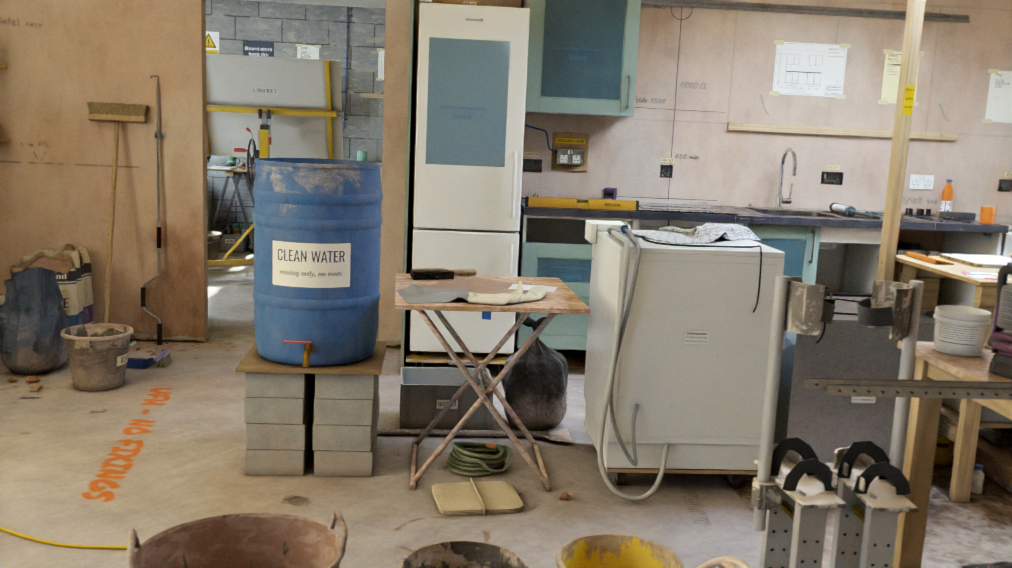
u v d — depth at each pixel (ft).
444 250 16.051
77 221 17.638
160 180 17.630
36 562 9.200
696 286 11.180
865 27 18.175
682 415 11.436
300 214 11.122
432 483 11.653
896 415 7.692
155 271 17.903
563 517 10.818
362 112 31.470
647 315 11.193
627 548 8.277
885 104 18.456
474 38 15.506
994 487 12.418
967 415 11.647
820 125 18.426
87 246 17.728
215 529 7.820
